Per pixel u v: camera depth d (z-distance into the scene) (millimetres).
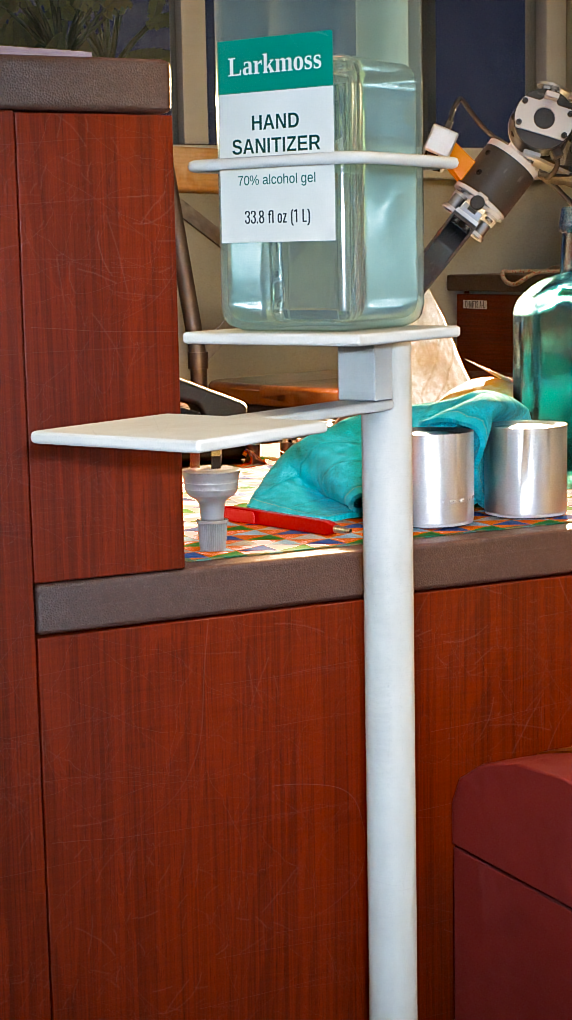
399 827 993
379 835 995
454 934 1181
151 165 1054
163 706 1101
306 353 3376
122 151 1044
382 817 993
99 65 1032
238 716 1125
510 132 1657
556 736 1240
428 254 1639
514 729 1223
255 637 1124
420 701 1186
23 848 1070
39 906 1080
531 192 3559
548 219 3585
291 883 1158
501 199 1625
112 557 1073
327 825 1165
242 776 1132
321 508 1306
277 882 1153
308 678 1145
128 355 1062
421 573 1174
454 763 1204
